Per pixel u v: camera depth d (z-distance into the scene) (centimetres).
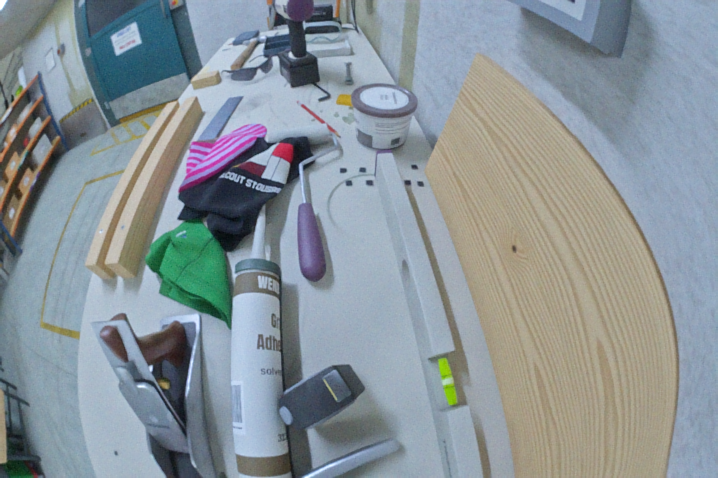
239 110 52.8
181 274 26.4
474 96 27.0
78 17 75.8
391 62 64.8
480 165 27.3
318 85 57.3
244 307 23.3
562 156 16.7
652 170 9.6
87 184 155.5
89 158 178.3
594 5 6.8
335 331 27.2
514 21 19.1
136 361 15.4
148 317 26.5
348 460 17.8
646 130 9.3
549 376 16.9
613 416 9.3
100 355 22.4
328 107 52.5
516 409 19.8
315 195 38.1
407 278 30.0
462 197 31.1
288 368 24.8
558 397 15.4
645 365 8.2
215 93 59.1
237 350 21.1
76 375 73.3
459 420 17.9
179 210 36.4
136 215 30.9
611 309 12.3
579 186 15.4
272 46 77.6
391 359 25.6
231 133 46.4
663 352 6.9
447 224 34.7
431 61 41.1
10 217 87.2
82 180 159.4
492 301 25.5
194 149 42.1
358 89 41.1
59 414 49.3
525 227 21.2
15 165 88.4
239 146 41.7
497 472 17.7
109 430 16.5
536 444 15.9
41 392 48.8
